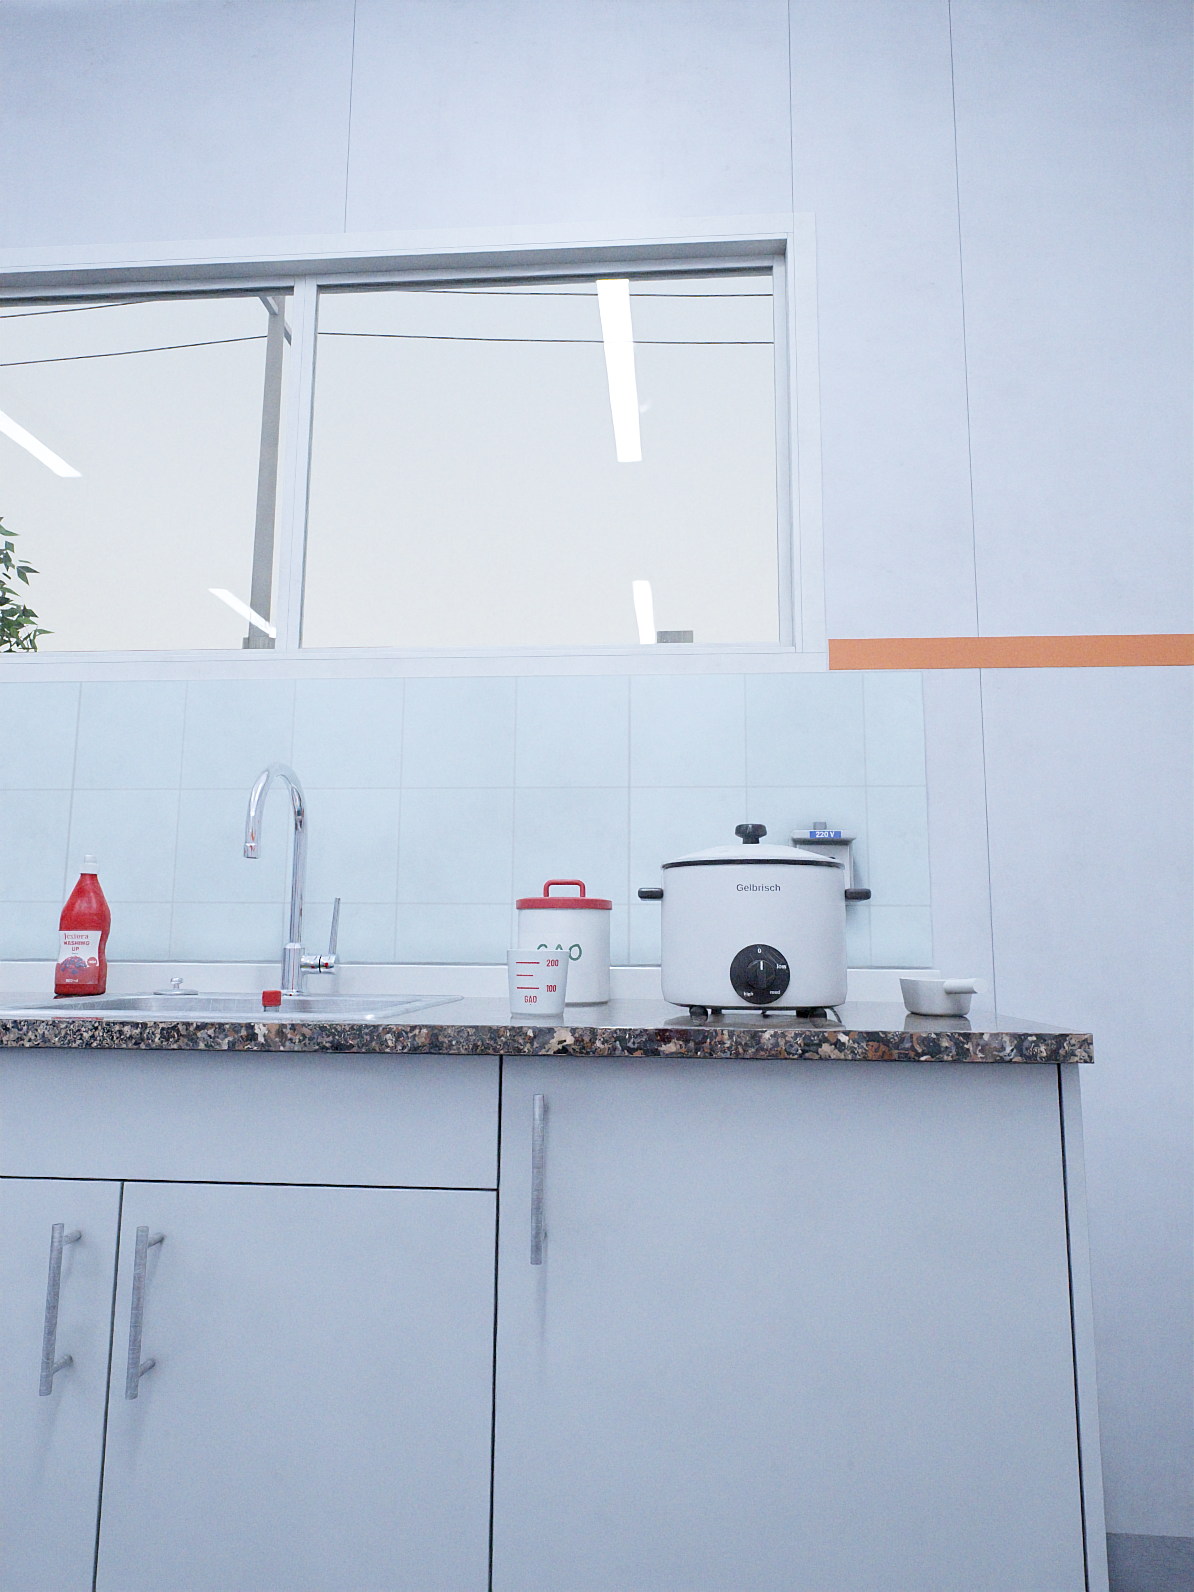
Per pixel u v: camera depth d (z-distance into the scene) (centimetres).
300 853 166.8
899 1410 104.6
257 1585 106.9
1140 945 168.7
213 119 204.0
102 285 205.0
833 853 169.1
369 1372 109.0
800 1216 108.0
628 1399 106.7
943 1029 108.2
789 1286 107.1
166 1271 112.1
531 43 201.0
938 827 173.8
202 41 206.7
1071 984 168.6
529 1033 108.8
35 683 189.1
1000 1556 102.1
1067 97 190.9
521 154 197.7
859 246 189.8
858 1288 106.6
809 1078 109.9
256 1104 113.9
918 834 173.3
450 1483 106.9
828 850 169.2
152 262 200.0
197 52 206.4
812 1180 108.4
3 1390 111.6
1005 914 171.0
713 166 194.3
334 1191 111.9
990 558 179.7
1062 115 190.5
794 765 176.5
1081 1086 166.3
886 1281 106.4
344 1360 109.4
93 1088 115.5
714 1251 108.1
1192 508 178.2
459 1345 108.7
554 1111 111.4
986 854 172.6
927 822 174.1
